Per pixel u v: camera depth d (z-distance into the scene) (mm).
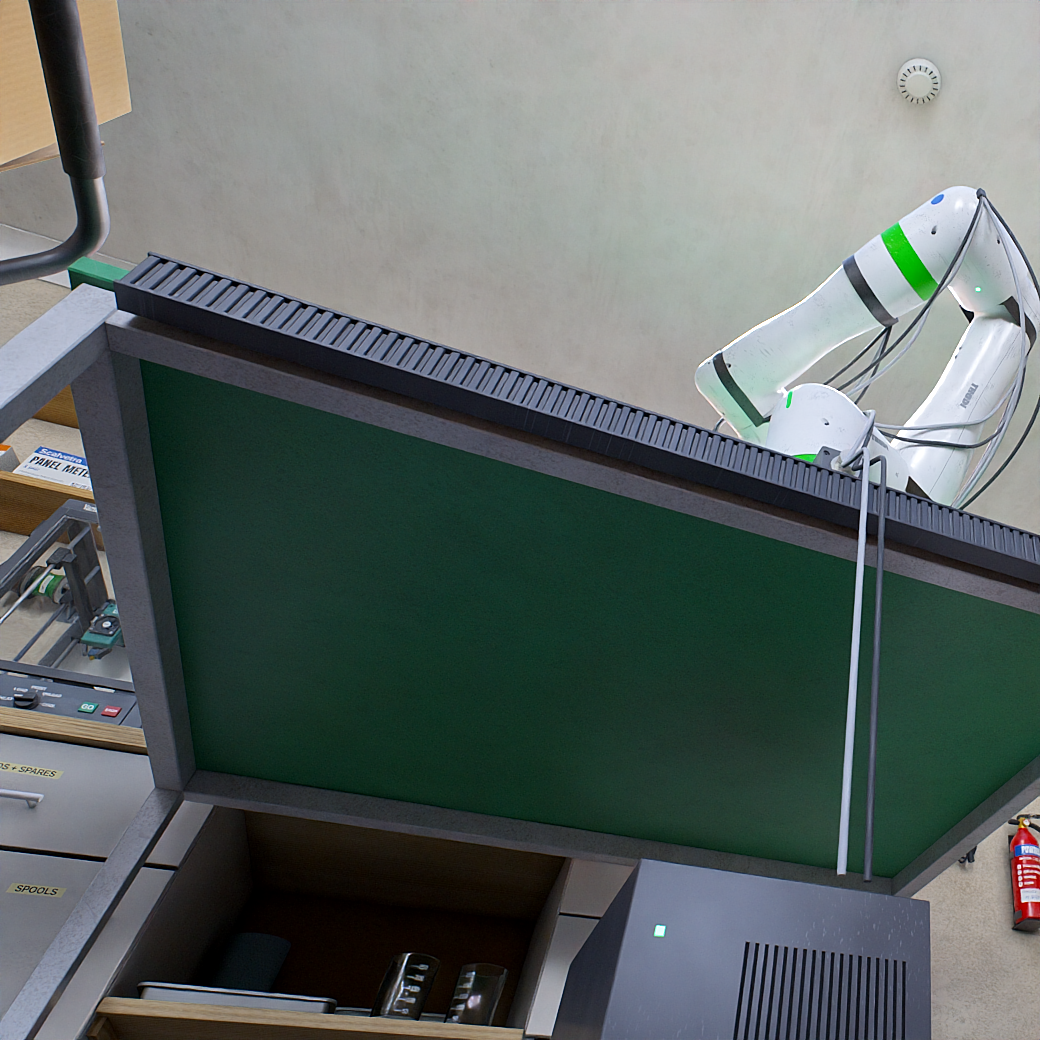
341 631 1019
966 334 1369
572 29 2101
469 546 922
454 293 2599
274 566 935
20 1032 995
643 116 2251
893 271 1273
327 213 2410
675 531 915
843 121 2275
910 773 1306
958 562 930
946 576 927
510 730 1185
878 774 1305
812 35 2126
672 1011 782
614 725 1184
